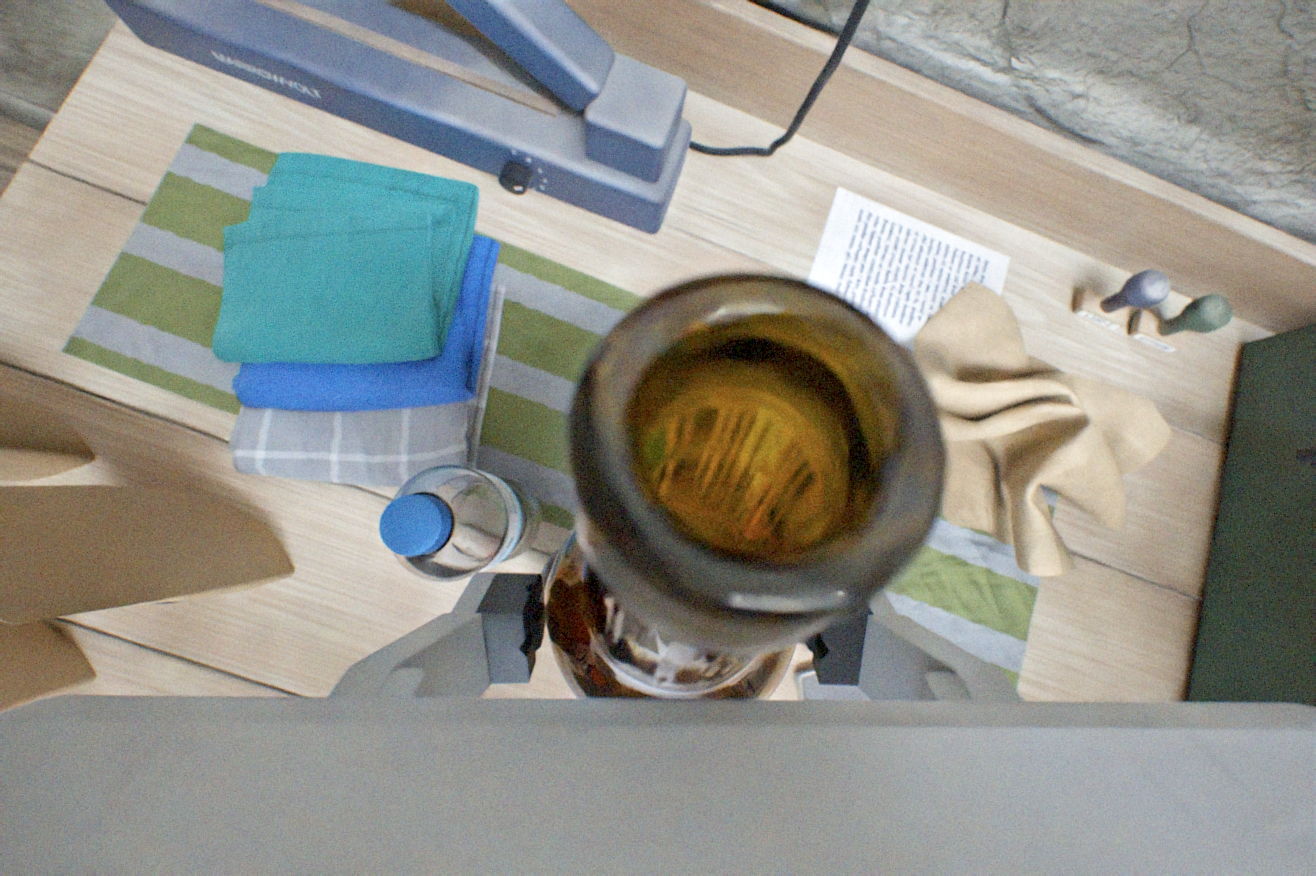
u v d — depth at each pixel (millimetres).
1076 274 553
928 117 470
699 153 520
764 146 530
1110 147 478
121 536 298
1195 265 522
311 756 72
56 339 425
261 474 420
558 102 441
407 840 63
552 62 365
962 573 488
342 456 425
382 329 428
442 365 429
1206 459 539
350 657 417
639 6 463
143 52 467
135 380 428
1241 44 373
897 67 454
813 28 469
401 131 458
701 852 61
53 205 440
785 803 67
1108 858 61
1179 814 65
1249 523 493
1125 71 413
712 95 524
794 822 65
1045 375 470
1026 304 540
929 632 108
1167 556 517
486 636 117
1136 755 73
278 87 454
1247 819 65
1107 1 376
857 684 120
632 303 487
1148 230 503
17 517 277
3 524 270
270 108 474
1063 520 509
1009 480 471
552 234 489
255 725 77
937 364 457
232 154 463
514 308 473
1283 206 473
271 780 69
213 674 403
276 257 437
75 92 455
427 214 464
